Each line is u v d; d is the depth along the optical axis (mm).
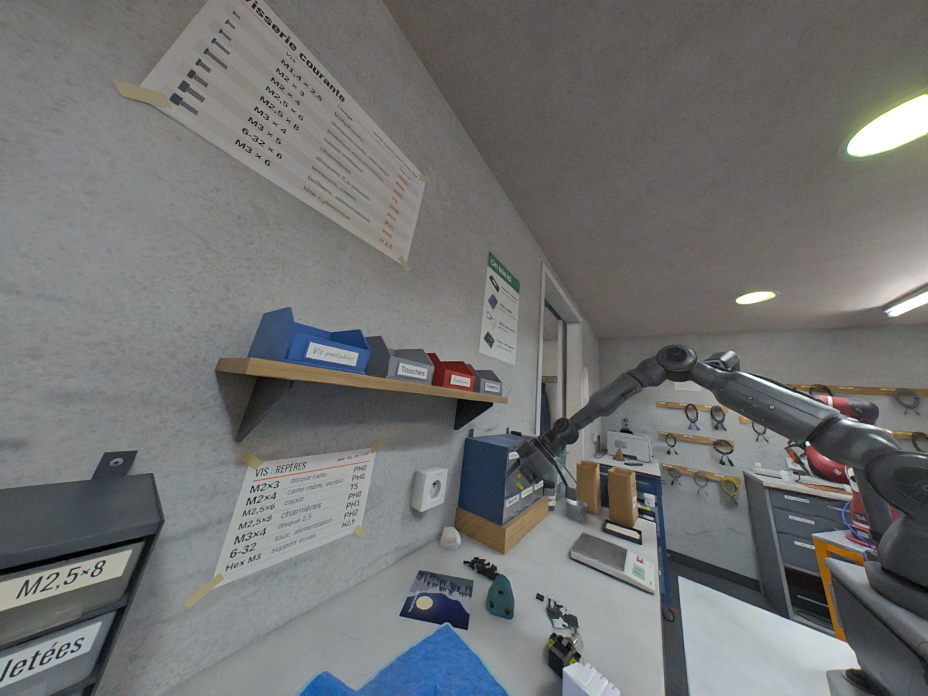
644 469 1911
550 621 428
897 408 1858
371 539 496
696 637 424
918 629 256
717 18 589
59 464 241
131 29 296
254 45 393
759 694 343
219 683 292
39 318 238
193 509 309
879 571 314
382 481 525
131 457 272
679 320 2346
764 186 978
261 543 357
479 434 834
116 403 269
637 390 553
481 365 875
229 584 330
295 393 407
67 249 252
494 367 949
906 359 1898
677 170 954
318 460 426
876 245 1204
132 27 297
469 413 709
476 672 331
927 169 855
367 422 507
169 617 288
